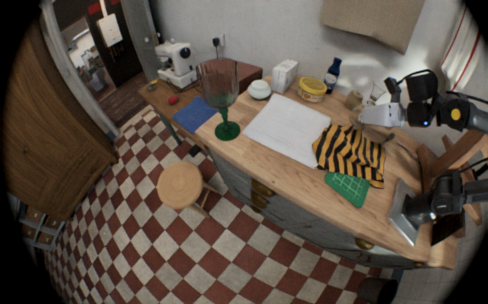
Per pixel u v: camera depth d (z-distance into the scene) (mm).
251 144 364
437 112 108
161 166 1261
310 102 483
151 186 1116
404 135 399
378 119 222
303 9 400
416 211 164
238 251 836
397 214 205
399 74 323
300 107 434
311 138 375
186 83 784
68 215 538
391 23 203
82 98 826
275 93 513
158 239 820
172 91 783
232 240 890
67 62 460
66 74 503
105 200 922
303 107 434
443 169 162
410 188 241
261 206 610
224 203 1078
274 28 537
